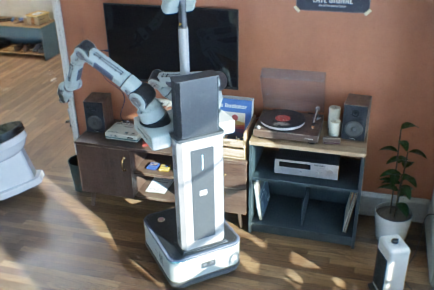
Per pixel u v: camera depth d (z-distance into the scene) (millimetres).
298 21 3621
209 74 2956
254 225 3949
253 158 3713
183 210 3215
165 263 3394
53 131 5486
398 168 3899
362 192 4055
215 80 2951
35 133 5454
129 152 3927
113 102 4303
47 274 3601
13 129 4168
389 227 3701
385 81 3643
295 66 3766
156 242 3475
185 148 3030
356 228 3694
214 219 3333
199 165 3117
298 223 3893
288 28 3660
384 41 3528
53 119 5738
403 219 3737
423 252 3726
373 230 3953
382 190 4011
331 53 3657
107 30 3952
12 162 4297
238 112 3838
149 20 3828
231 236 3495
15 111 5939
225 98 3836
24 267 3667
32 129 5536
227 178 3793
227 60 3804
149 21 3832
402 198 3986
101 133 4112
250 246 3818
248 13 3688
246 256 3724
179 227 3305
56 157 5008
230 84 3880
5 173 4309
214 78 2943
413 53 3513
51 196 4431
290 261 3670
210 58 3832
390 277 3204
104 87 4263
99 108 4016
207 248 3393
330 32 3597
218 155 3148
